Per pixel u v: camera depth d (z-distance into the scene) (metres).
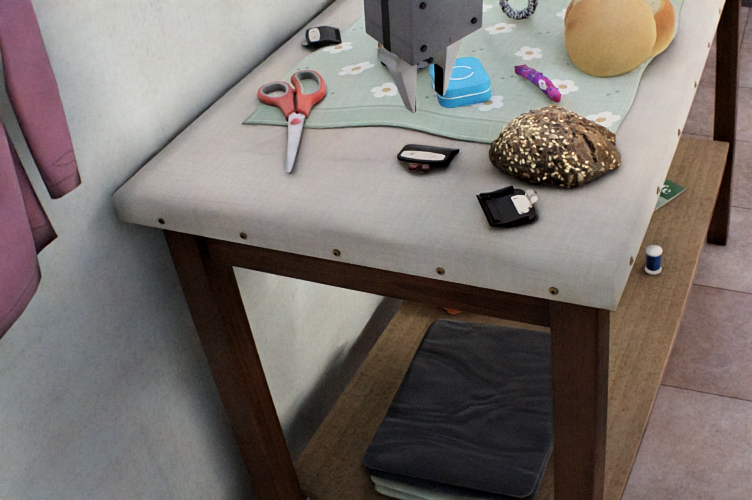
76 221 0.917
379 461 1.209
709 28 1.086
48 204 0.877
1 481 0.858
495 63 1.047
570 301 0.758
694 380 1.679
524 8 1.125
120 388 1.015
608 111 0.926
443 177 0.872
